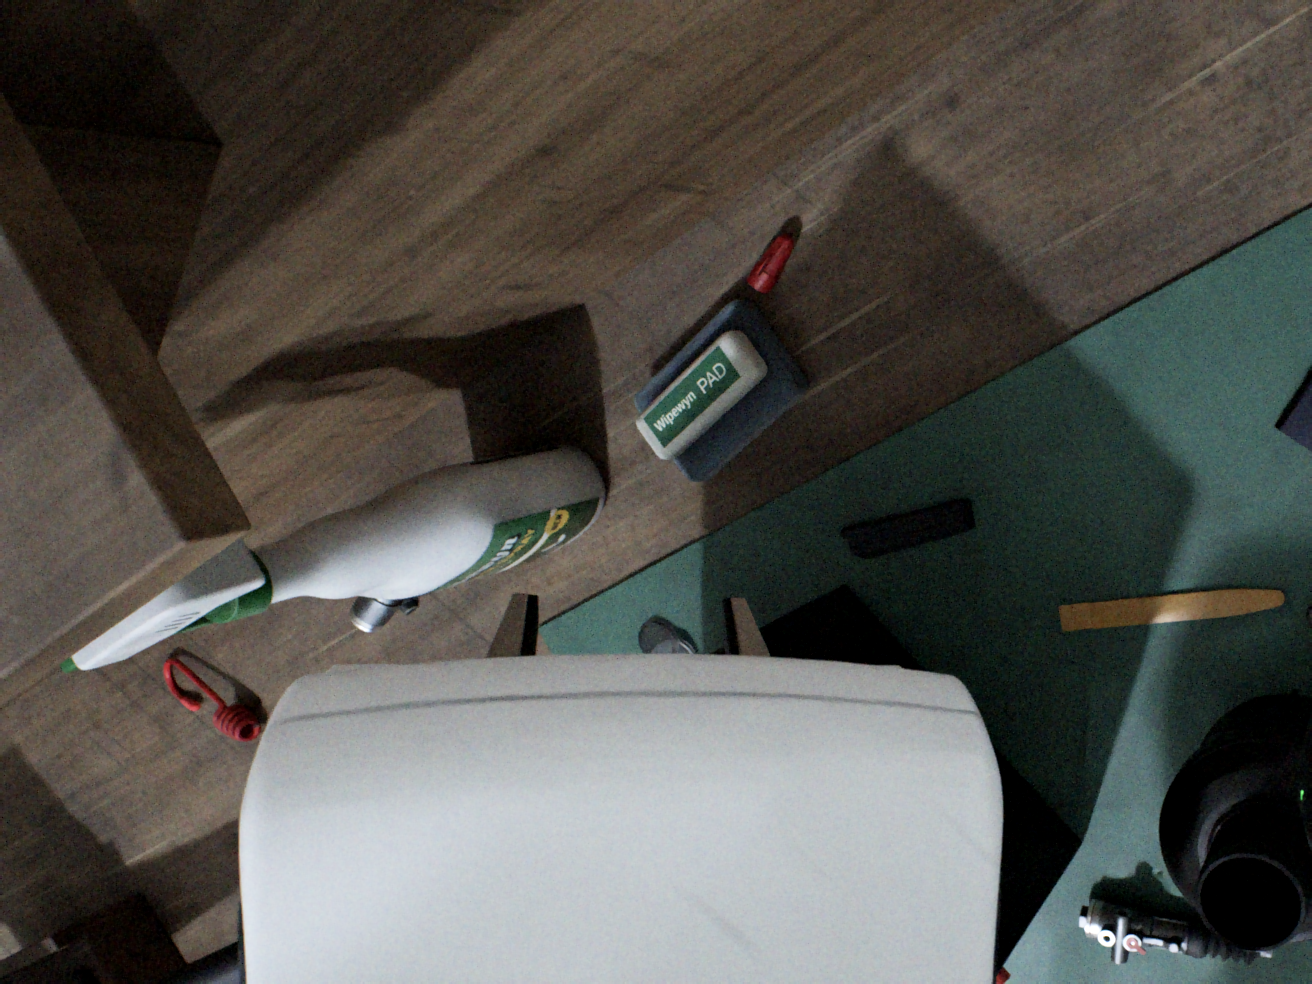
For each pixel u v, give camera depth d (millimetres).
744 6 474
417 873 96
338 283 541
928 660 722
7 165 278
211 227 444
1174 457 636
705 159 605
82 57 327
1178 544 650
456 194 512
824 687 111
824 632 674
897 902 110
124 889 1066
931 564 703
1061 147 613
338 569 620
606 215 615
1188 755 685
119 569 293
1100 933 702
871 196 653
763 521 732
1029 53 604
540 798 97
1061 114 608
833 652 668
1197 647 664
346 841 94
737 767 102
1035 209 626
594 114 502
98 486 287
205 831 1004
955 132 628
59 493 292
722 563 750
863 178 652
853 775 106
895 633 724
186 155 383
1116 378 634
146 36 331
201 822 1003
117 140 364
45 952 997
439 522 651
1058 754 712
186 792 997
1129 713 689
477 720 98
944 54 618
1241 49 572
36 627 310
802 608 674
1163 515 648
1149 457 641
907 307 665
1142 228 611
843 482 706
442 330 662
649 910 102
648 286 715
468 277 607
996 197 631
